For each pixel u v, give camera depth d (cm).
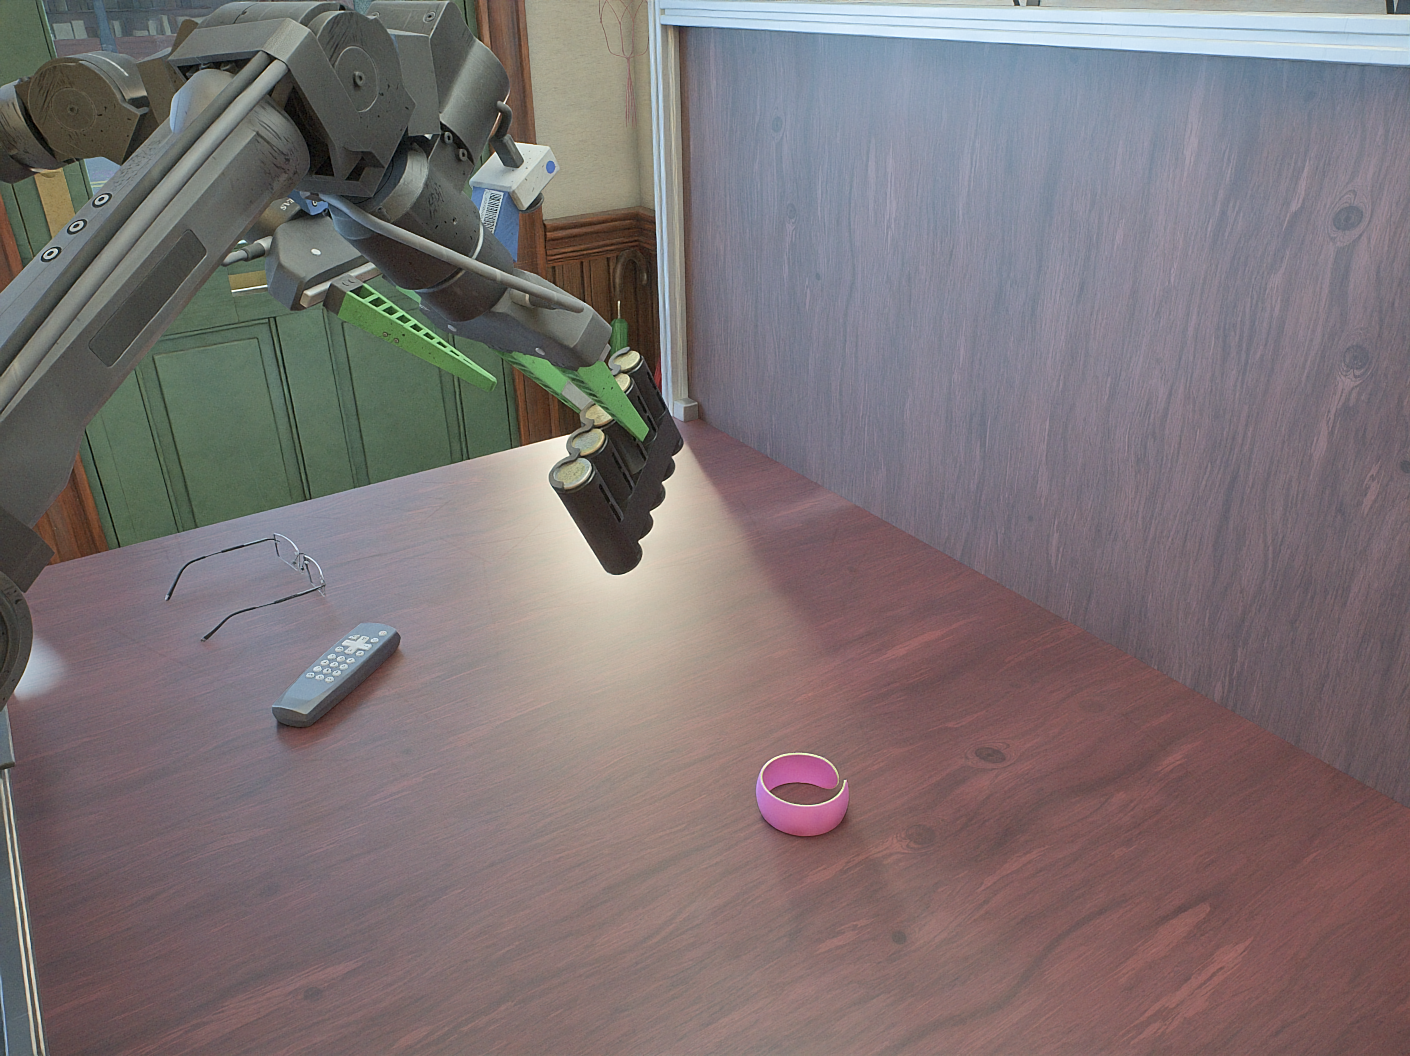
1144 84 90.9
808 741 97.3
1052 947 76.5
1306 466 88.0
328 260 68.9
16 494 36.9
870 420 132.6
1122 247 96.8
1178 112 89.1
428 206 52.4
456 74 53.3
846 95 121.1
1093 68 94.5
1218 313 90.8
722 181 145.3
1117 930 77.8
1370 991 72.9
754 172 138.9
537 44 243.0
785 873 83.2
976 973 74.7
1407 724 86.6
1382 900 79.8
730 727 99.2
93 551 228.4
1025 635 111.9
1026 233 105.3
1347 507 86.0
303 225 70.5
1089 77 95.1
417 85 50.6
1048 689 103.6
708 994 73.5
